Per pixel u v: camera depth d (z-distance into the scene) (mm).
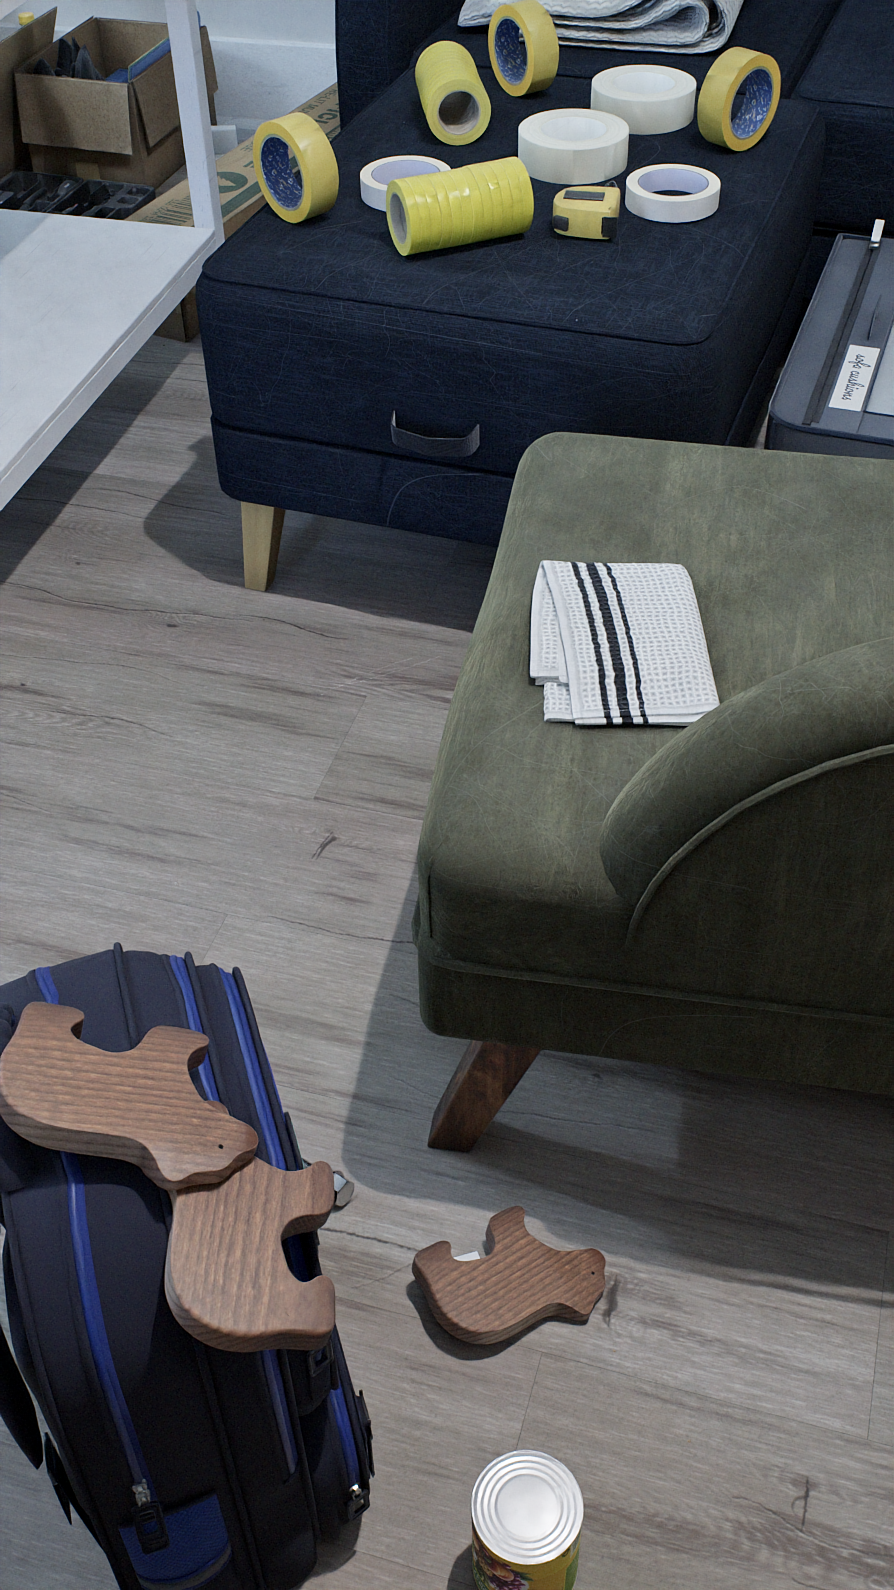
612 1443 1177
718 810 1008
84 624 1947
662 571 1292
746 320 1693
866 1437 1176
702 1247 1296
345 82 2235
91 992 985
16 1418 966
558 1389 1208
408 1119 1395
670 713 1171
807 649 1244
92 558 2053
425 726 1790
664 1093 1410
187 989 1011
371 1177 1351
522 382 1627
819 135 1992
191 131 2171
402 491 1774
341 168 1865
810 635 1257
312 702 1826
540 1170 1353
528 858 1092
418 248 1655
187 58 2102
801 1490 1148
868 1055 1152
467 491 1743
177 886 1612
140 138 2852
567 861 1088
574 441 1483
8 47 2789
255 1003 1496
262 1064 983
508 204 1654
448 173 1645
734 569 1327
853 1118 1386
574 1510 1043
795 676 975
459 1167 1357
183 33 2081
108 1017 967
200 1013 997
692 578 1318
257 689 1846
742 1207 1323
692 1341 1235
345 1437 1040
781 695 972
